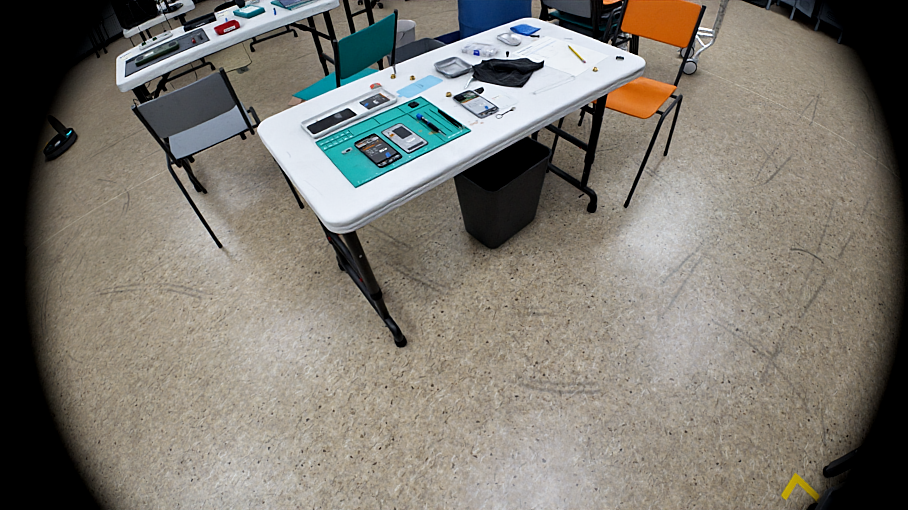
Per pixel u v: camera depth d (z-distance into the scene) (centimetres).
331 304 161.8
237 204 207.3
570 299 156.1
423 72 130.9
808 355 132.3
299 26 220.4
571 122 235.3
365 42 156.3
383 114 114.5
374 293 129.0
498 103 114.4
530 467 118.2
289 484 118.2
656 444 119.2
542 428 125.6
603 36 195.9
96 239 199.2
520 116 109.5
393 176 96.0
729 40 309.4
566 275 163.6
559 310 153.2
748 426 119.4
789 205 181.4
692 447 117.4
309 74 304.4
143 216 208.0
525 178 153.0
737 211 180.8
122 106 310.6
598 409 128.1
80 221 211.4
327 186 95.3
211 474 120.3
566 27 220.5
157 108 132.6
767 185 191.3
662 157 209.4
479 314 154.3
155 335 156.5
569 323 149.3
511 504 111.9
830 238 166.4
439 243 179.6
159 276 177.9
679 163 205.5
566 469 117.0
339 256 156.6
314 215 197.1
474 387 135.8
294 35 362.5
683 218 179.9
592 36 210.6
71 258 191.2
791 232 170.3
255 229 193.6
